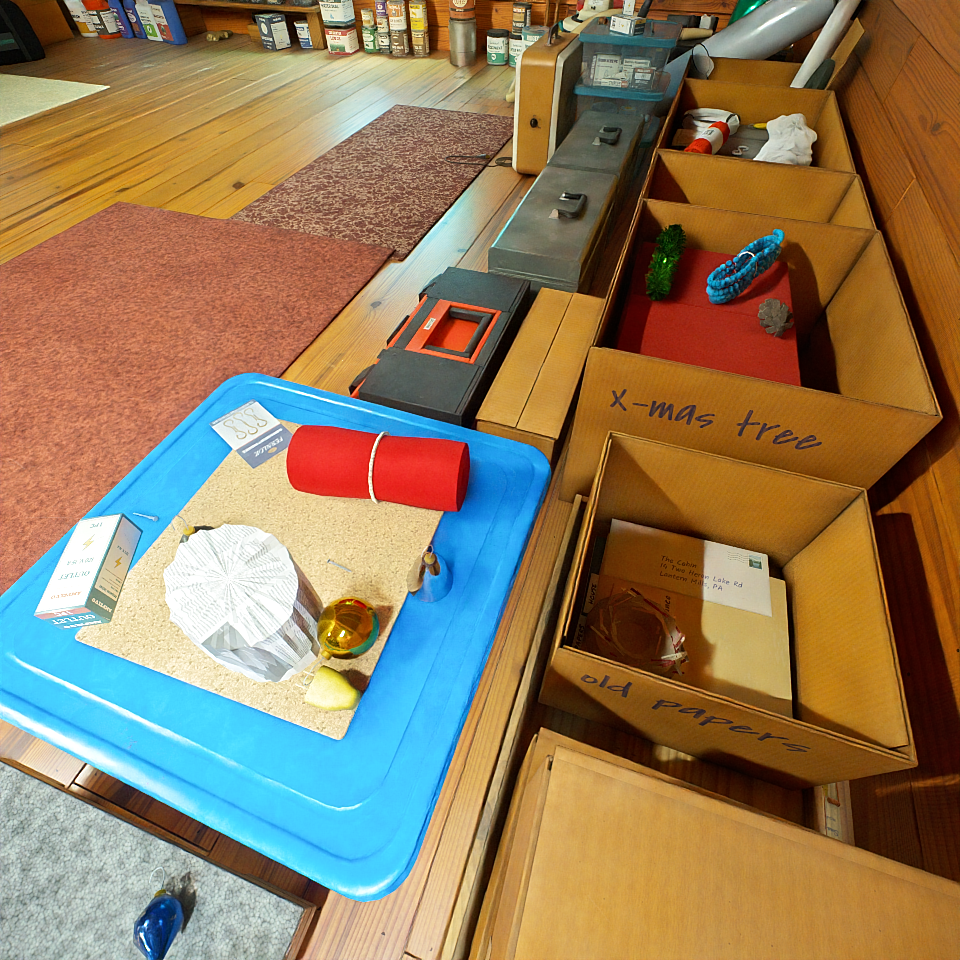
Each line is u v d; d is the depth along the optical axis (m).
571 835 0.230
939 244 0.815
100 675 0.472
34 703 0.456
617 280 0.795
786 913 0.213
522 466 0.631
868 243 0.902
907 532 0.697
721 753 0.575
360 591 0.520
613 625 0.628
